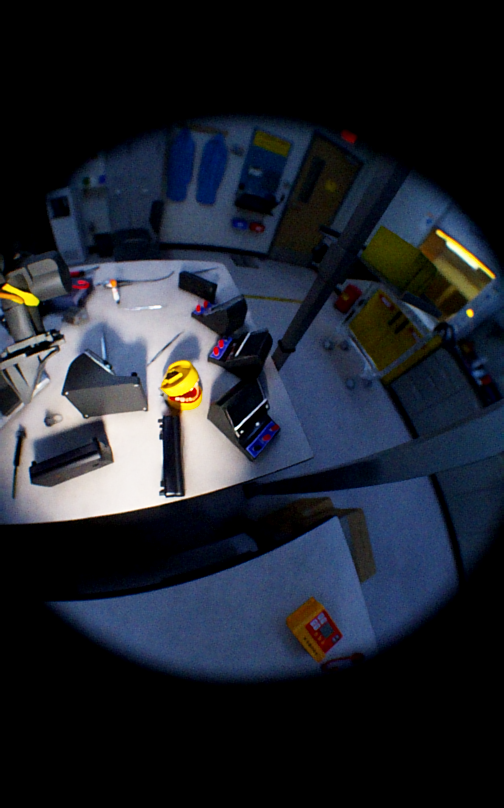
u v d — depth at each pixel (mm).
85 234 1605
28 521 193
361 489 1286
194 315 513
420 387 1581
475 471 1078
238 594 243
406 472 247
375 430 1628
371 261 291
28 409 278
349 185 1862
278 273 2723
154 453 328
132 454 315
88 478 269
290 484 605
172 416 312
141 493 288
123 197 1255
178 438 297
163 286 571
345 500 1210
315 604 245
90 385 254
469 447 158
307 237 2690
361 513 686
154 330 467
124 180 1105
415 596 887
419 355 1525
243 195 1895
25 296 169
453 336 1003
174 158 1222
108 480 280
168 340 463
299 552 303
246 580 259
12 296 149
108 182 1052
